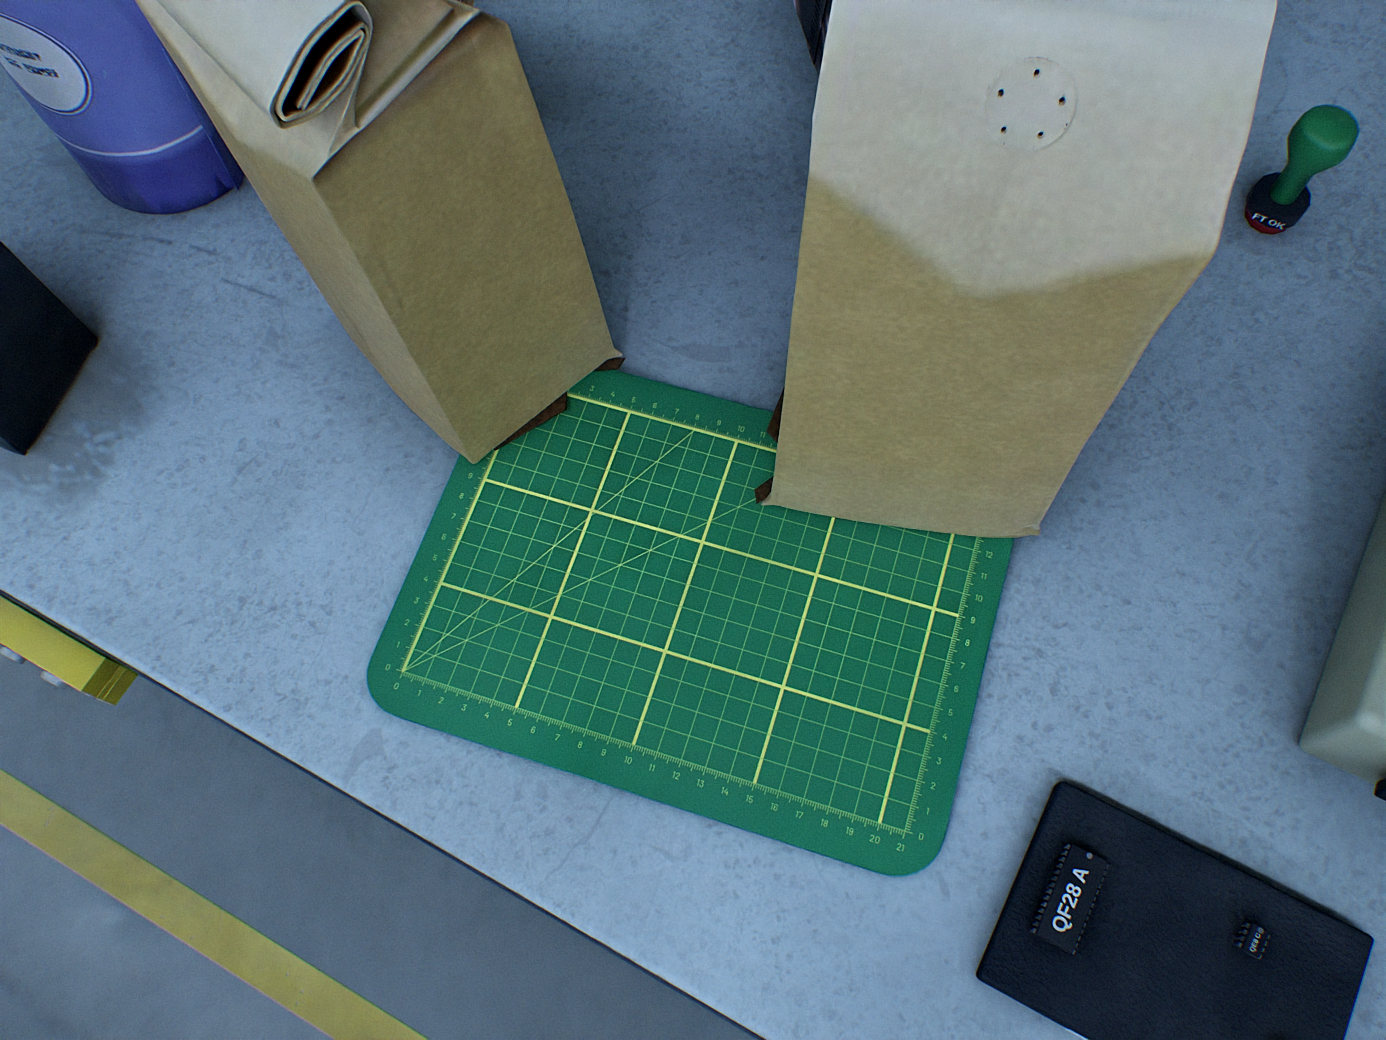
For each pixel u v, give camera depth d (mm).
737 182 548
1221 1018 393
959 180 310
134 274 540
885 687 448
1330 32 571
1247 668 449
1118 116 293
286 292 533
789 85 570
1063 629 458
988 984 404
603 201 546
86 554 485
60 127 505
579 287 452
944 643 454
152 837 1326
